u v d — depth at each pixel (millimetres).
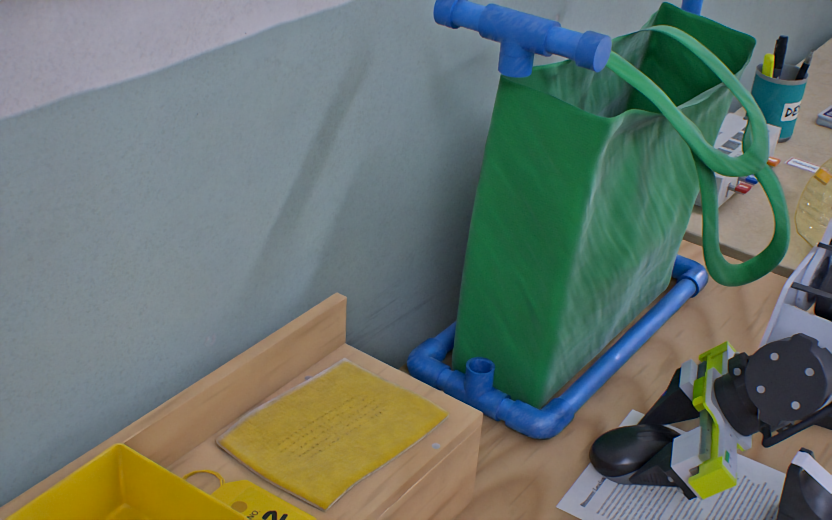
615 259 1021
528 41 826
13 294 688
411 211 1059
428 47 976
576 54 805
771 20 1796
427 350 1077
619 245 1021
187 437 816
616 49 1040
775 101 1582
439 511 886
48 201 684
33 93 644
